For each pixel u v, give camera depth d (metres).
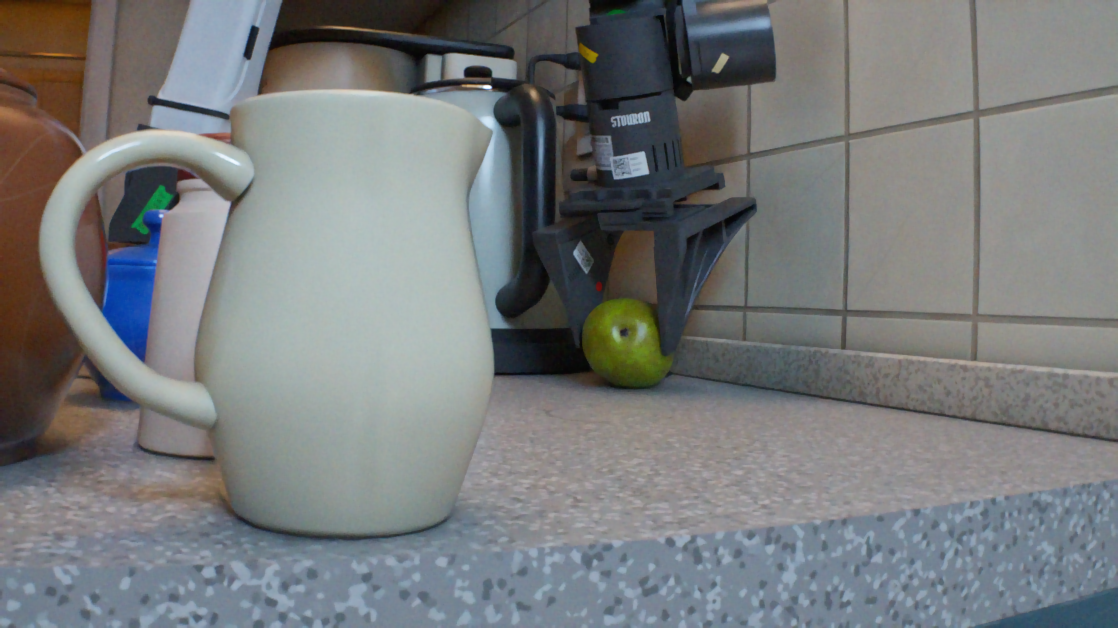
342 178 0.213
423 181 0.222
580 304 0.644
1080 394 0.410
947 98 0.507
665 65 0.600
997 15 0.471
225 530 0.218
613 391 0.602
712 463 0.339
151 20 2.379
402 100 0.216
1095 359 0.414
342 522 0.214
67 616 0.177
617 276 0.868
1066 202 0.432
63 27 4.579
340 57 0.931
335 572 0.199
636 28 0.583
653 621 0.229
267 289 0.210
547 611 0.218
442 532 0.228
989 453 0.363
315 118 0.212
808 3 0.621
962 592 0.271
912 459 0.350
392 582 0.204
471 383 0.225
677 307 0.605
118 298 0.430
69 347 0.275
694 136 0.754
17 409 0.262
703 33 0.579
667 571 0.230
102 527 0.210
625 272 0.855
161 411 0.213
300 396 0.205
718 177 0.640
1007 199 0.467
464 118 0.231
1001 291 0.471
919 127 0.527
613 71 0.591
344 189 0.213
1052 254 0.440
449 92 0.727
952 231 0.504
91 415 0.393
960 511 0.269
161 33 2.391
